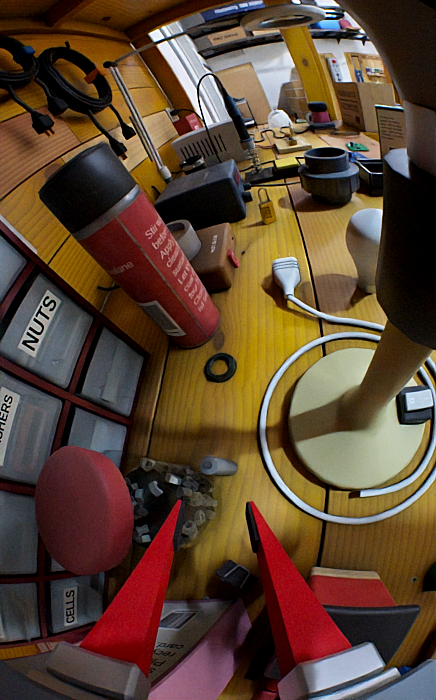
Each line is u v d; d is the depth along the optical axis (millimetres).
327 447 151
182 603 130
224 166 341
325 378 176
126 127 361
